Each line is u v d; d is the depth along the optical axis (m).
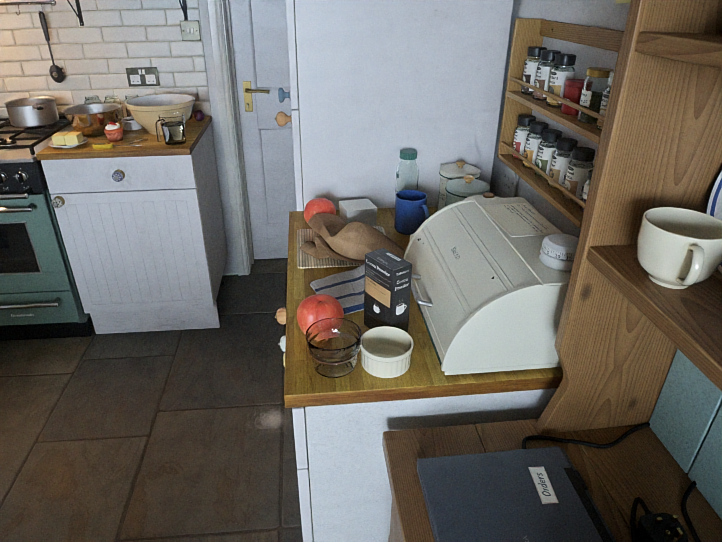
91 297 2.323
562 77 1.007
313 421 0.844
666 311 0.518
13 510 1.628
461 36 1.294
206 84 2.484
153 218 2.176
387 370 0.840
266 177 2.924
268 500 1.685
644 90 0.560
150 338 2.456
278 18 2.537
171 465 1.804
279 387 2.167
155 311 2.451
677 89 0.563
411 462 0.761
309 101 1.332
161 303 2.376
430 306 0.930
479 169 1.395
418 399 0.846
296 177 1.428
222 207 2.803
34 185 2.017
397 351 0.902
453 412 0.869
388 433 0.811
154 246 2.237
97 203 2.118
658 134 0.587
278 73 2.663
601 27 0.936
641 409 0.809
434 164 1.451
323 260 1.203
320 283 1.102
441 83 1.345
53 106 2.278
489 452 0.748
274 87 2.688
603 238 0.647
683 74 0.555
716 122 0.587
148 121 2.136
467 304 0.826
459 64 1.327
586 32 0.960
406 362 0.852
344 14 1.241
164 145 2.071
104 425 1.963
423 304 0.926
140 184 2.099
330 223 1.236
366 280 0.931
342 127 1.374
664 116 0.577
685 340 0.483
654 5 0.517
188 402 2.081
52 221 2.139
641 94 0.562
